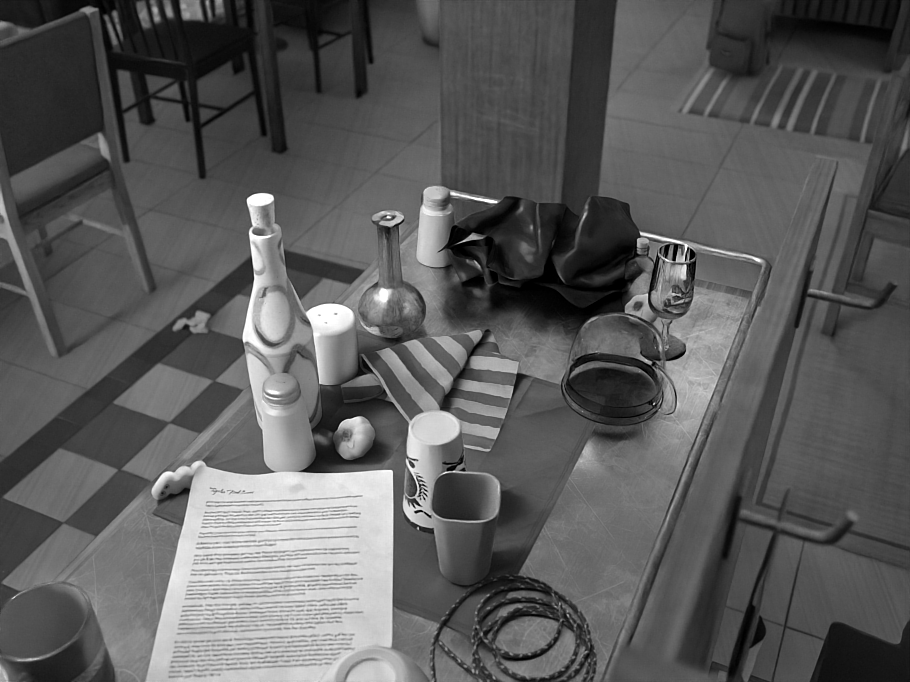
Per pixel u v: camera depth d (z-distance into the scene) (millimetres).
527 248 1320
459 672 857
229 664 863
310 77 4699
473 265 1361
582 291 1327
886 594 2171
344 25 5319
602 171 3875
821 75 4692
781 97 4471
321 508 1015
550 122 2894
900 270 3260
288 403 1007
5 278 3243
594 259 1308
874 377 2793
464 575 918
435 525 885
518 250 1325
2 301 3130
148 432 2616
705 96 4483
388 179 3822
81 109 2722
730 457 545
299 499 1026
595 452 1086
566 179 3013
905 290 3160
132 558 963
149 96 3981
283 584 935
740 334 1141
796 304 757
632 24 5322
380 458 1077
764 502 2394
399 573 946
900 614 2127
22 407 2701
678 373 1201
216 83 4640
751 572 2223
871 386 2760
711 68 4770
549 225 1306
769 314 659
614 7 3024
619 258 1343
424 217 1369
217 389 2764
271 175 3852
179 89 4182
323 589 929
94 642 800
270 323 1019
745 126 4223
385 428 1118
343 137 4140
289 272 3268
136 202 3672
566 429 1116
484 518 939
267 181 3810
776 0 5106
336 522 998
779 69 4755
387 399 1155
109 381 2794
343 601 918
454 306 1322
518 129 2953
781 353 719
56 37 2552
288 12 5504
